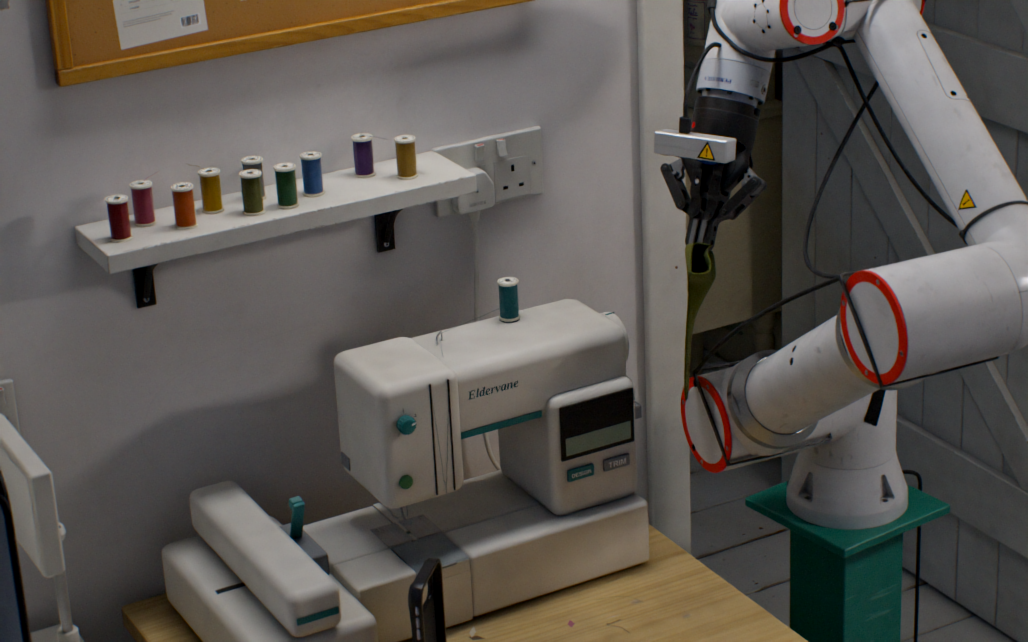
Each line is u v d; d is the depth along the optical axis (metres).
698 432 2.587
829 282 2.223
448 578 2.425
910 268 2.169
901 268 2.170
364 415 2.383
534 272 2.696
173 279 2.459
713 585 2.515
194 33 2.366
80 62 2.314
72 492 2.482
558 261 2.709
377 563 2.423
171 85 2.383
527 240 2.676
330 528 2.505
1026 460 3.593
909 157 3.715
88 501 2.496
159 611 2.517
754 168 4.176
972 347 2.174
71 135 2.345
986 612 3.811
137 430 2.497
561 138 2.653
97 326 2.432
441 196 2.467
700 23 4.177
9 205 2.336
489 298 2.676
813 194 3.994
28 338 2.396
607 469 2.505
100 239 2.336
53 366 2.421
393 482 2.379
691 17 4.182
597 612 2.471
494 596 2.465
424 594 2.416
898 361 2.148
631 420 2.501
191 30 2.363
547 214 2.678
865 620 2.711
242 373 2.541
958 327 2.154
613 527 2.518
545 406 2.457
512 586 2.473
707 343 4.657
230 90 2.419
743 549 4.115
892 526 2.635
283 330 2.549
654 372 2.817
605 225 2.726
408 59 2.516
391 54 2.503
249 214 2.382
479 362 2.406
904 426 3.873
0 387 2.385
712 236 2.465
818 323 4.074
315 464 2.630
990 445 3.695
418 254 2.606
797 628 2.769
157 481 2.531
